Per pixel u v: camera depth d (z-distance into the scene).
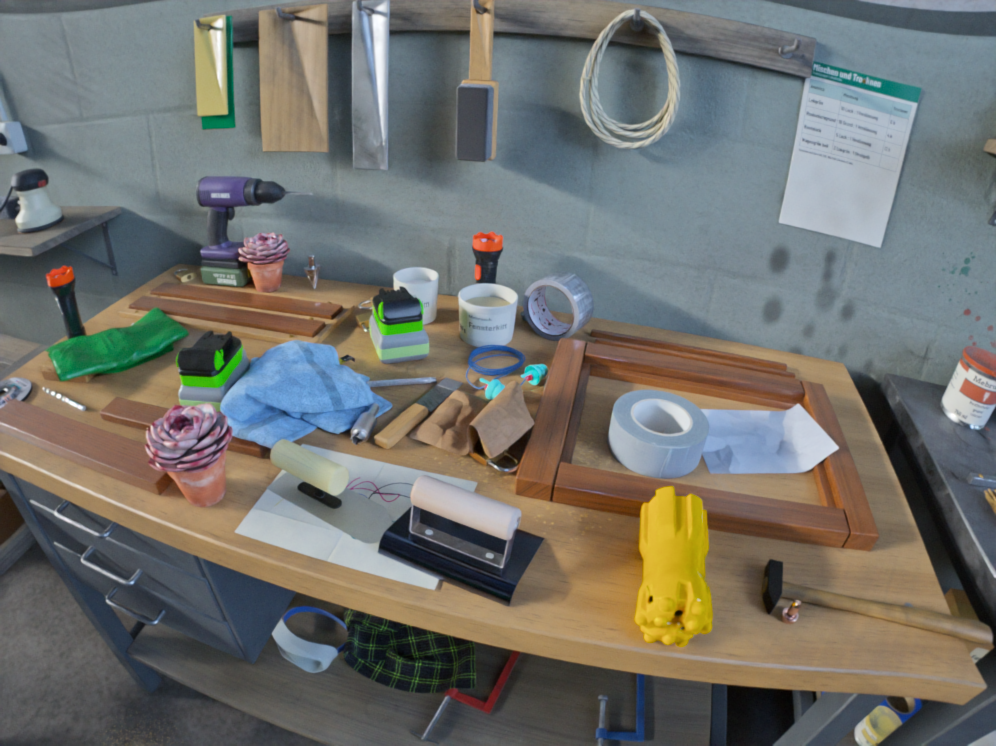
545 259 1.084
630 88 0.880
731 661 0.493
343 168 1.077
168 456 0.558
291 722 1.028
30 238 1.057
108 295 1.417
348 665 1.164
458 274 1.143
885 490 0.701
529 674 1.174
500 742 1.033
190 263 1.287
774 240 0.951
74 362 0.796
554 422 0.759
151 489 0.633
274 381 0.737
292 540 0.600
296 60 0.927
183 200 1.197
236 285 1.143
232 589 0.780
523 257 1.092
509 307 0.949
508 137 0.976
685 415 0.755
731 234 0.968
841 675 0.473
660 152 0.926
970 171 0.772
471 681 1.132
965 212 0.808
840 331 1.001
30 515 0.835
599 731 1.037
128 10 0.967
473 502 0.558
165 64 1.022
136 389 0.822
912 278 0.903
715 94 0.847
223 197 1.047
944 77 0.714
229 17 0.905
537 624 0.532
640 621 0.493
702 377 0.886
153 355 0.898
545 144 0.968
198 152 1.123
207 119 1.026
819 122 0.816
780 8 0.738
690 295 1.049
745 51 0.780
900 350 0.981
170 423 0.591
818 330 1.013
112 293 1.408
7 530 1.528
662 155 0.928
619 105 0.900
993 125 0.727
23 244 1.023
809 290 0.979
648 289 1.064
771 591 0.543
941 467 0.743
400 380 0.865
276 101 0.976
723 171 0.914
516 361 0.945
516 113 0.950
